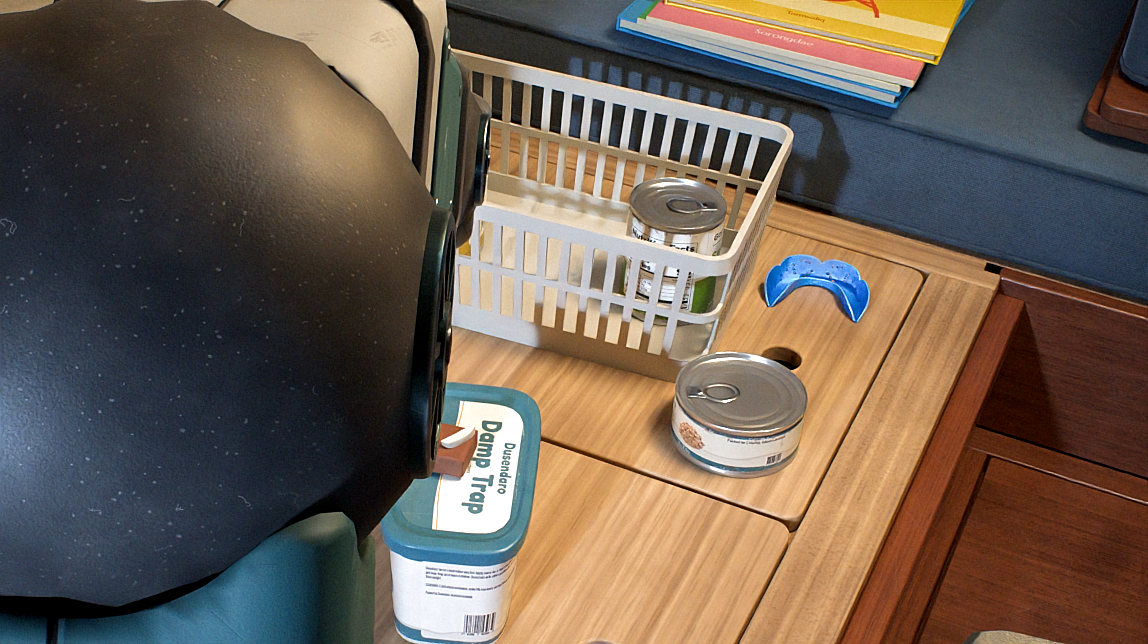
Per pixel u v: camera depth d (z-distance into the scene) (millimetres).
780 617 1058
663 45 1425
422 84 349
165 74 245
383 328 253
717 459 1153
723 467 1155
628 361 1237
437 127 389
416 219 265
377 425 256
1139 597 1303
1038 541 1344
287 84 255
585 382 1228
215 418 237
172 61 248
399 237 259
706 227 1239
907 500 1175
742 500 1141
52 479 237
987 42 1465
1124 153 1336
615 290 1314
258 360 239
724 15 1399
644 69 1427
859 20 1393
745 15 1396
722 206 1268
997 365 1306
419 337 259
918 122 1361
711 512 1129
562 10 1460
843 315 1317
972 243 1389
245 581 248
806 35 1384
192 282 235
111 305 231
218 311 236
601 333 1230
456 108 520
